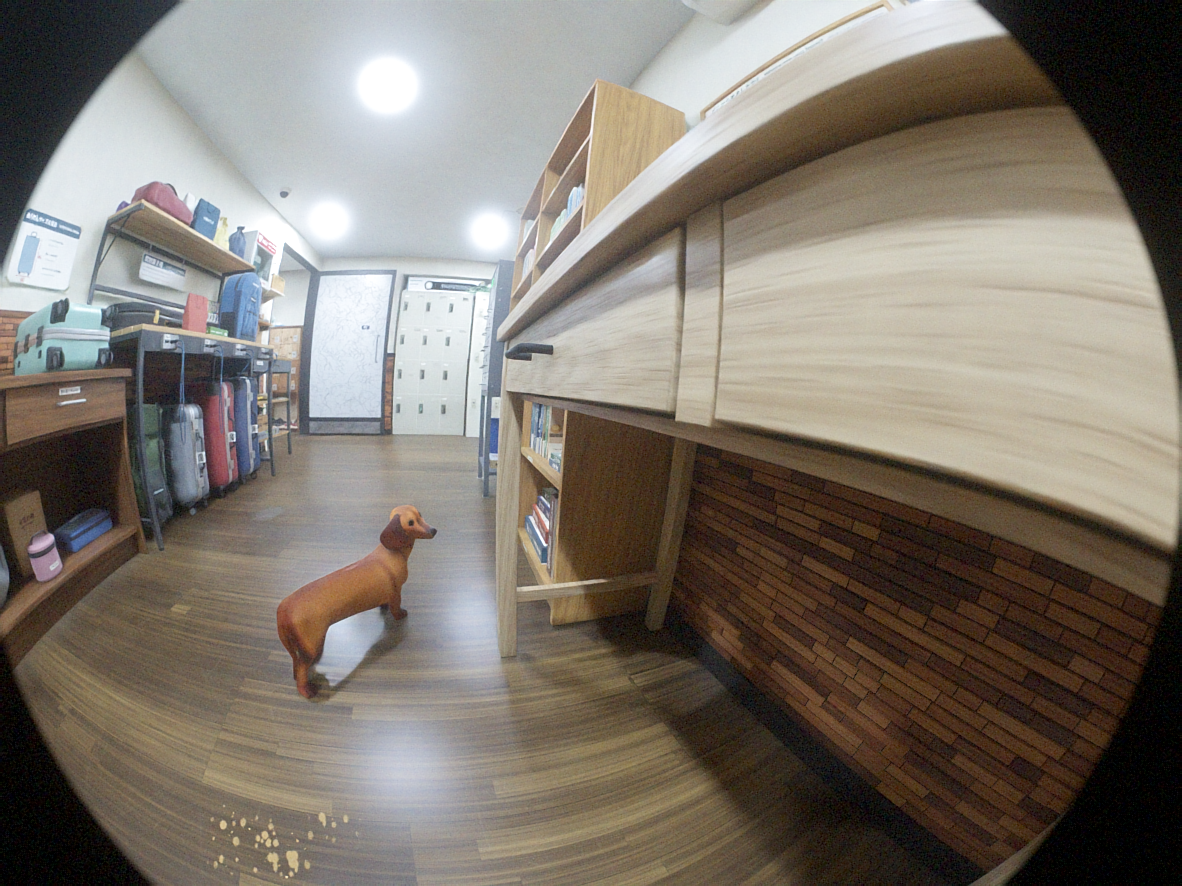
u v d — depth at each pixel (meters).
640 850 0.274
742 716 0.547
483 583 1.049
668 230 0.148
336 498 1.581
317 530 1.189
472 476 2.333
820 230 0.070
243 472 1.456
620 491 0.857
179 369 1.090
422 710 0.522
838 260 0.067
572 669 0.711
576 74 0.950
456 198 2.227
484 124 1.335
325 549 1.060
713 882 0.195
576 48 0.771
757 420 0.102
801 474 0.532
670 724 0.547
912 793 0.166
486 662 0.701
